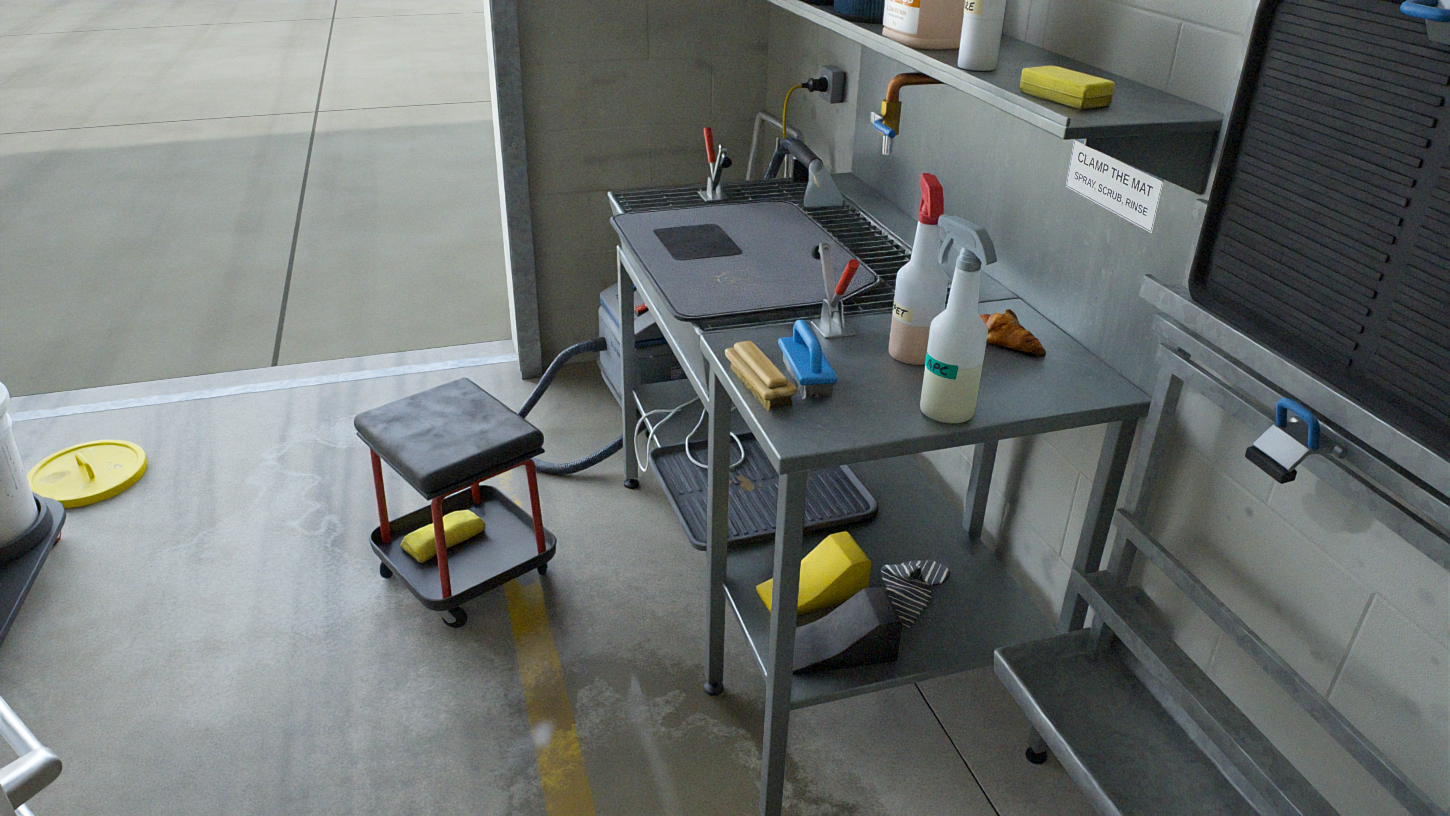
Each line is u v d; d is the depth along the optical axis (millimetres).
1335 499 1345
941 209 1593
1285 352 1261
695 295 1937
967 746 2105
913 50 1708
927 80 1762
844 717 2169
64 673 2214
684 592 2511
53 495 2761
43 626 2341
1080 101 1413
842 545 2004
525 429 2305
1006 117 1942
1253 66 1255
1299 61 1190
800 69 2966
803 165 2565
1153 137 1408
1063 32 1774
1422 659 1242
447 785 1991
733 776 2028
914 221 2348
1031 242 1919
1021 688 1686
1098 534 1775
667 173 3307
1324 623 1387
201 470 2921
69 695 2158
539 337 3378
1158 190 1566
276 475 2909
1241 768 1370
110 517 2715
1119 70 1648
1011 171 1951
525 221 3171
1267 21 1227
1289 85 1214
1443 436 1077
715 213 2339
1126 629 1583
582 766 2041
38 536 2449
